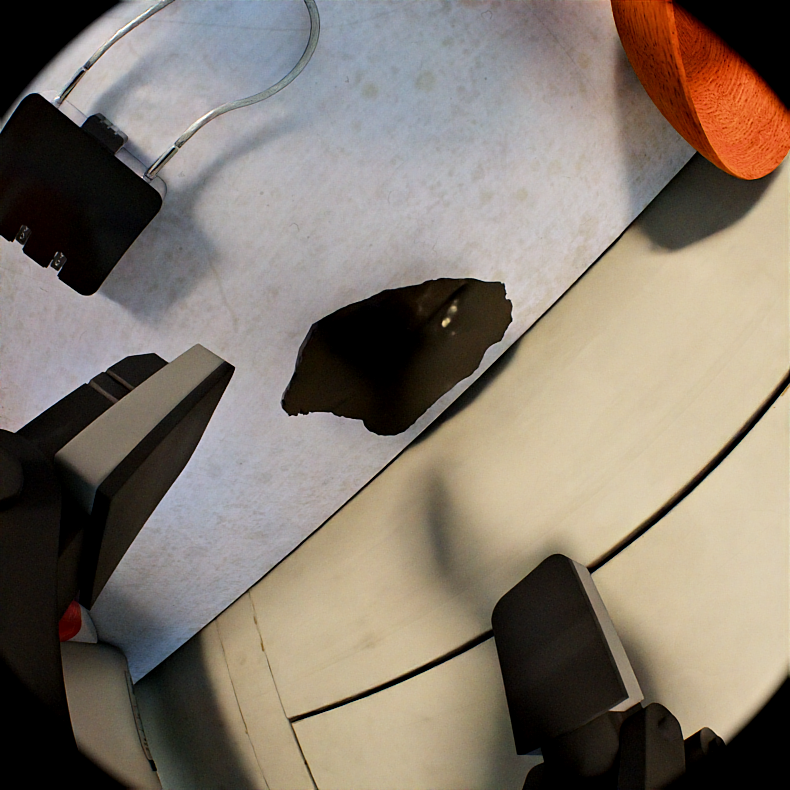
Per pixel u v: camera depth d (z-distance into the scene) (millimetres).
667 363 148
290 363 160
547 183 143
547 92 116
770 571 94
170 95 81
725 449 127
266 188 112
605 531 145
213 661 288
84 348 120
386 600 201
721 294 137
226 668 273
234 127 96
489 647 157
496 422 196
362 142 113
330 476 215
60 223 81
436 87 106
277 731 215
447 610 177
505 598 82
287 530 236
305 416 181
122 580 218
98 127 71
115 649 278
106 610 238
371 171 120
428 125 115
